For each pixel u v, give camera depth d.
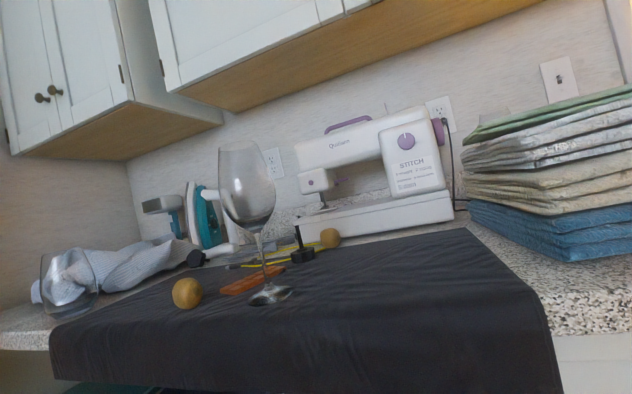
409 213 0.628
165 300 0.501
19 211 0.890
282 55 0.705
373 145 0.676
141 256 0.695
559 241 0.282
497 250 0.371
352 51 0.770
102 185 1.154
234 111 1.022
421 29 0.733
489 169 0.432
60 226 0.986
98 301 0.625
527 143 0.289
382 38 0.735
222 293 0.465
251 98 0.938
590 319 0.224
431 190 0.626
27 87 0.855
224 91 0.834
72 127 0.788
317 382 0.294
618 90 0.316
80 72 0.769
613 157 0.275
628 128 0.267
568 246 0.281
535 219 0.332
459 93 0.810
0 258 0.823
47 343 0.476
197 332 0.351
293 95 0.980
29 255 0.889
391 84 0.871
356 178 0.924
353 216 0.676
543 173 0.304
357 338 0.280
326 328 0.292
